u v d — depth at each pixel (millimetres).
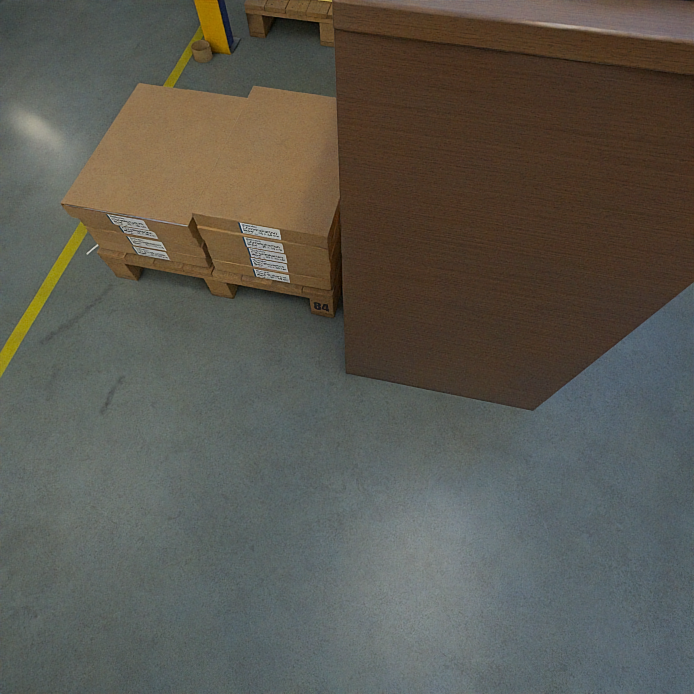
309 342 1356
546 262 698
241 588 1072
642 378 1302
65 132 1758
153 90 1369
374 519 1138
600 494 1163
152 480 1181
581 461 1200
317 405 1270
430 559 1098
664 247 619
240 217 1095
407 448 1216
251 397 1281
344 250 781
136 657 1013
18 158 1697
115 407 1269
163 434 1235
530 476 1183
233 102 1341
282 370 1317
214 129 1291
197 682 992
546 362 988
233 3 2141
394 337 1038
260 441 1225
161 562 1097
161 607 1055
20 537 1122
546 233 643
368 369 1246
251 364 1325
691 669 1000
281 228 1081
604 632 1031
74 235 1536
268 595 1065
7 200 1606
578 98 464
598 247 645
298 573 1085
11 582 1079
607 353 1337
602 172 535
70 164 1682
